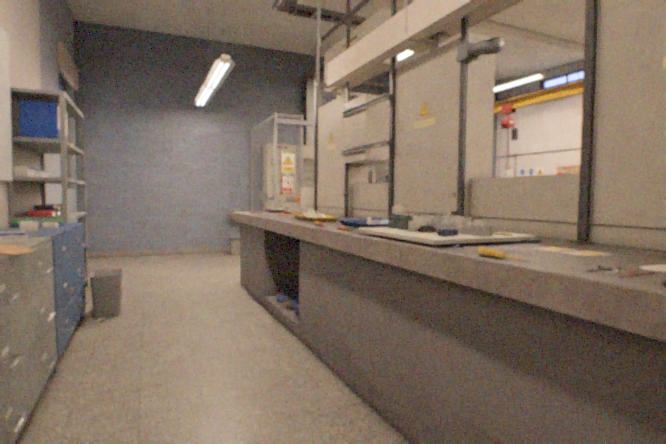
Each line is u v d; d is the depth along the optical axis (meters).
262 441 1.751
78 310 3.107
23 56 3.811
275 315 3.574
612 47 1.612
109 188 6.879
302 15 5.244
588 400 1.025
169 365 2.529
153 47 7.009
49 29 4.861
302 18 6.452
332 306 2.465
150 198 7.143
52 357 2.233
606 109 1.641
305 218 3.206
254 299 4.196
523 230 2.081
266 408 2.029
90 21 6.560
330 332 2.498
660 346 0.875
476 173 2.426
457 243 1.562
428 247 1.532
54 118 3.531
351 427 1.867
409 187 2.904
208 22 5.992
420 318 1.668
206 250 7.569
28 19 3.973
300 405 2.063
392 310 1.859
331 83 3.712
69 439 1.733
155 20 6.537
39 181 3.693
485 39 2.393
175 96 7.200
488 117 2.437
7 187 3.343
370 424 1.893
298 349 2.828
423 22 2.471
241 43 7.534
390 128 3.072
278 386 2.269
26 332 1.775
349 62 3.377
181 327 3.269
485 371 1.347
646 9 1.494
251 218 4.024
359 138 3.463
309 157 7.904
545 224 1.964
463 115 2.363
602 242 1.674
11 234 1.890
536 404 1.167
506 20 6.412
